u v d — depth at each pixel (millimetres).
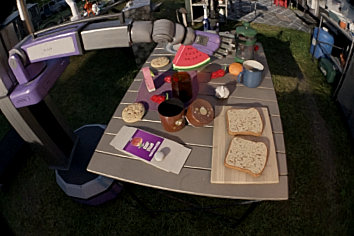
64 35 485
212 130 594
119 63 2319
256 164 472
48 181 1253
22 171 1318
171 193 1145
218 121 601
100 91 1969
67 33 483
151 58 933
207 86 738
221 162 504
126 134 608
